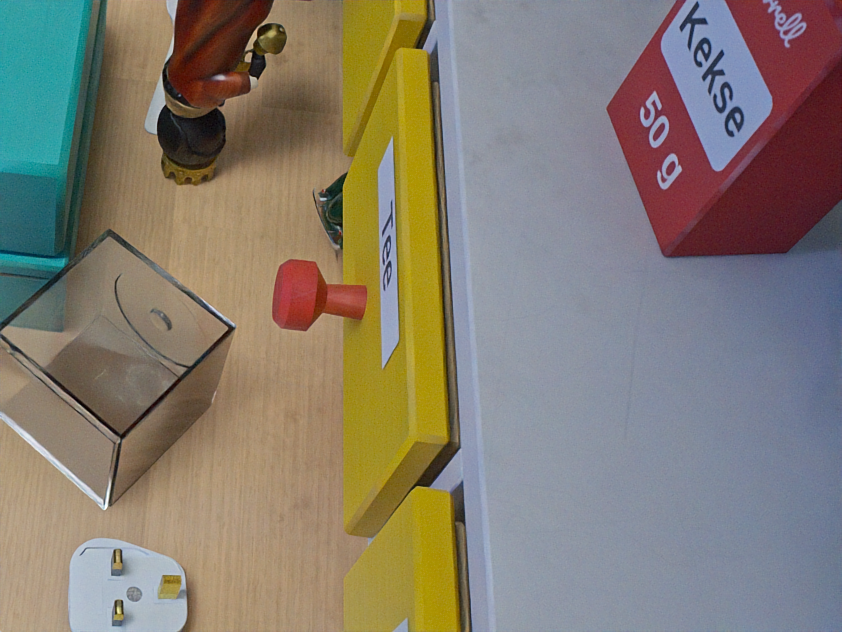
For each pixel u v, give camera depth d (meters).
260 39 0.537
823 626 0.235
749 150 0.248
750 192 0.259
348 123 0.400
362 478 0.317
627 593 0.239
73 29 0.517
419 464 0.285
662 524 0.247
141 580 0.493
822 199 0.262
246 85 0.553
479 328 0.273
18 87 0.499
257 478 0.538
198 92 0.561
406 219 0.307
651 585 0.240
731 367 0.266
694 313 0.274
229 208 0.619
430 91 0.331
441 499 0.265
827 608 0.237
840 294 0.276
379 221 0.332
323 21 0.689
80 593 0.491
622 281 0.279
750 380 0.264
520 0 0.328
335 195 0.605
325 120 0.649
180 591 0.490
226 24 0.526
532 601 0.239
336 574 0.514
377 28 0.370
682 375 0.265
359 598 0.304
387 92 0.344
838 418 0.259
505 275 0.280
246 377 0.566
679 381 0.265
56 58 0.508
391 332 0.303
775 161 0.249
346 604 0.318
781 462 0.254
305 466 0.541
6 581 0.514
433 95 0.340
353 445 0.333
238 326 0.581
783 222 0.269
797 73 0.232
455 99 0.310
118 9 0.697
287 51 0.677
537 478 0.253
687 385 0.264
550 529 0.247
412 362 0.284
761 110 0.243
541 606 0.238
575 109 0.307
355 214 0.370
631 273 0.280
